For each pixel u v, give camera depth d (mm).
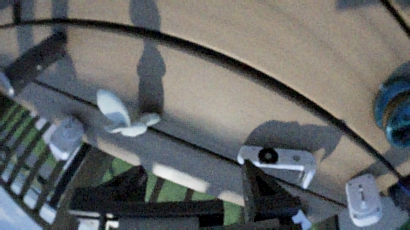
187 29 121
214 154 254
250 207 119
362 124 157
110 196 75
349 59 112
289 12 97
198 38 127
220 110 186
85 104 209
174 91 175
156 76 162
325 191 271
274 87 156
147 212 73
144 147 264
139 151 276
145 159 292
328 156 207
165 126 219
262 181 123
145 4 101
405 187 259
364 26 84
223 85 161
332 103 150
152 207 75
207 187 326
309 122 175
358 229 478
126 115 154
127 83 172
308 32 106
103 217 72
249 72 153
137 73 160
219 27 117
